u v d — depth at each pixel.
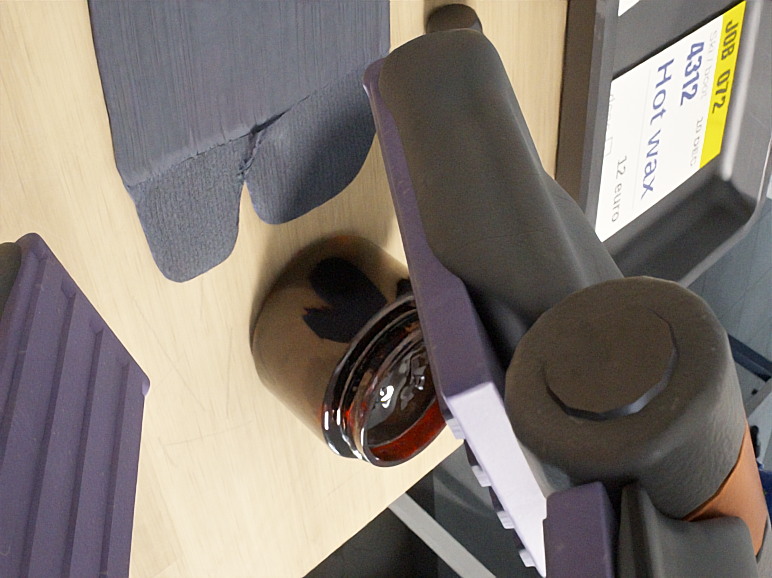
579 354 0.066
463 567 1.854
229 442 0.330
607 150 0.402
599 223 0.424
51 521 0.094
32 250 0.109
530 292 0.073
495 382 0.071
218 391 0.315
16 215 0.236
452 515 2.202
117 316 0.273
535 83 0.356
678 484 0.062
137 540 0.320
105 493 0.106
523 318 0.073
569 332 0.067
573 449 0.062
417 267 0.080
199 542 0.343
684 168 0.454
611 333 0.066
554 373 0.066
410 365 0.302
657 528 0.060
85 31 0.227
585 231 0.086
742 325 3.465
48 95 0.228
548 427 0.064
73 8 0.222
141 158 0.249
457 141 0.088
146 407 0.296
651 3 0.378
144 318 0.280
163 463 0.312
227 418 0.324
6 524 0.087
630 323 0.066
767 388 2.067
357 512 0.405
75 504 0.099
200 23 0.244
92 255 0.258
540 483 0.067
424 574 2.495
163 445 0.309
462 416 0.072
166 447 0.310
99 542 0.102
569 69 0.356
